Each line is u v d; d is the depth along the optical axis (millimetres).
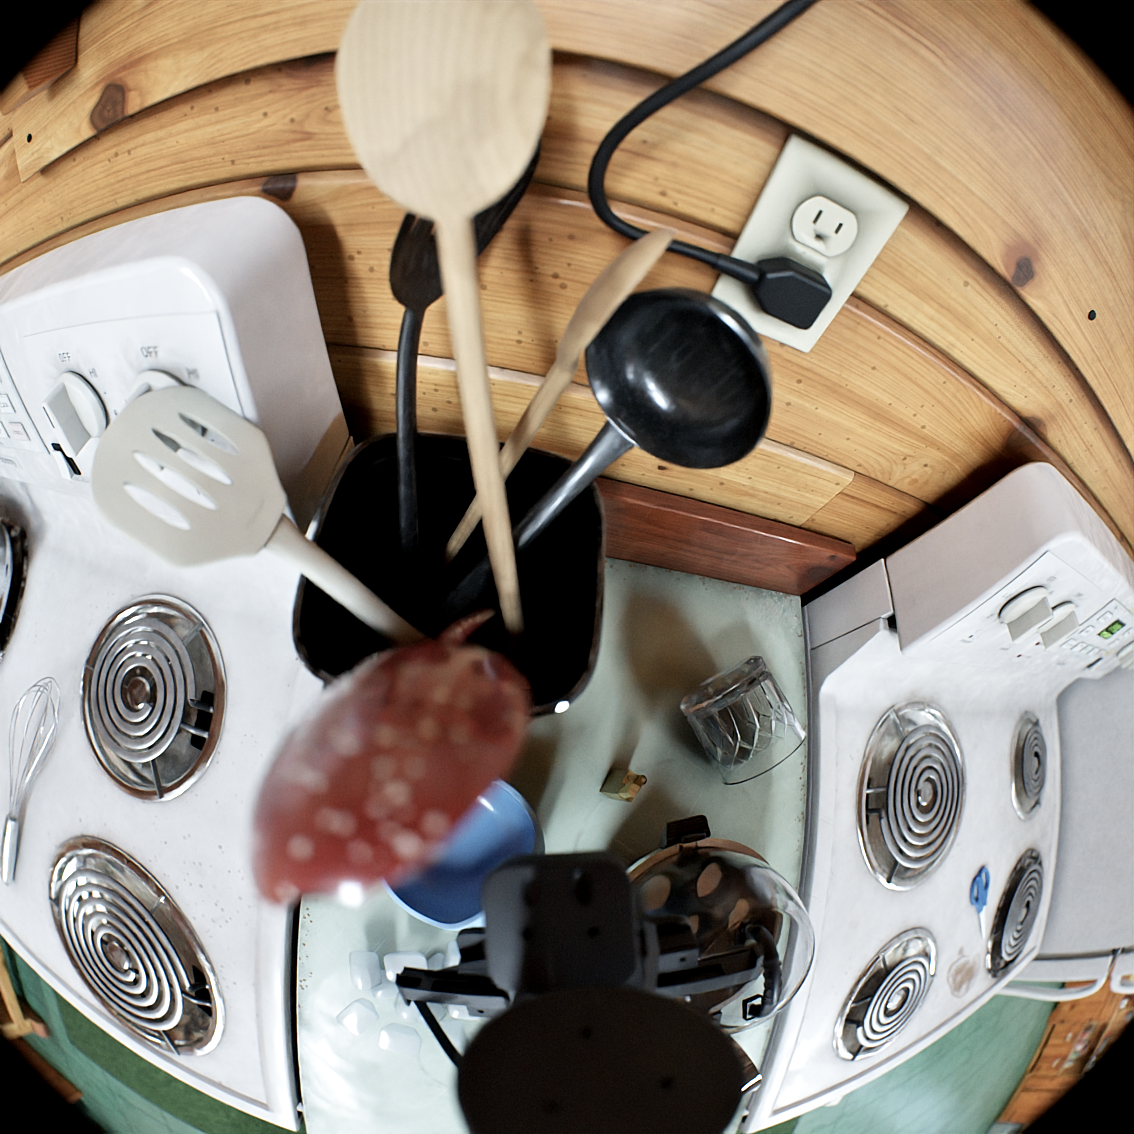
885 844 376
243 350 149
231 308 131
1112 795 290
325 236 188
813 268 175
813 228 154
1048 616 203
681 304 170
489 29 56
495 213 174
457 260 109
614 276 138
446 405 312
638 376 211
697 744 380
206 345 137
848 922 309
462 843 300
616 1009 72
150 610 320
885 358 214
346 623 259
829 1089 193
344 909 263
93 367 135
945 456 269
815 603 452
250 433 171
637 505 360
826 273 174
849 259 163
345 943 249
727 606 447
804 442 296
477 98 76
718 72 83
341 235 188
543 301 229
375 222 183
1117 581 193
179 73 58
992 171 77
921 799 370
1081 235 68
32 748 209
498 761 67
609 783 339
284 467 214
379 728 66
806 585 447
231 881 241
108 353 130
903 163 99
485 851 300
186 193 142
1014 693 467
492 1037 61
